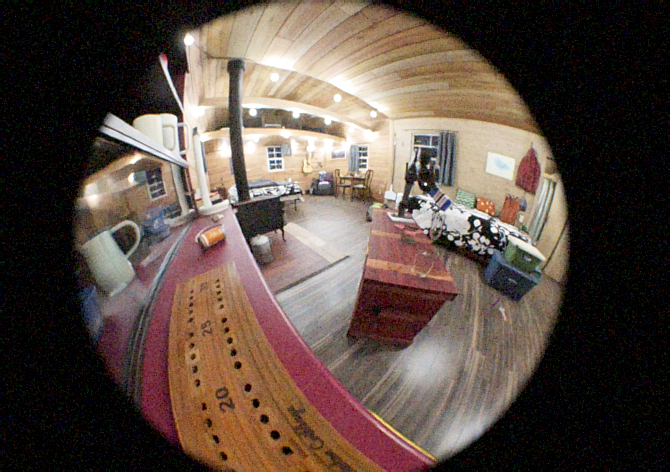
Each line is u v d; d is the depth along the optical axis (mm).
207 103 996
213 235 194
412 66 584
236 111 888
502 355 277
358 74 967
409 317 459
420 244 657
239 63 561
